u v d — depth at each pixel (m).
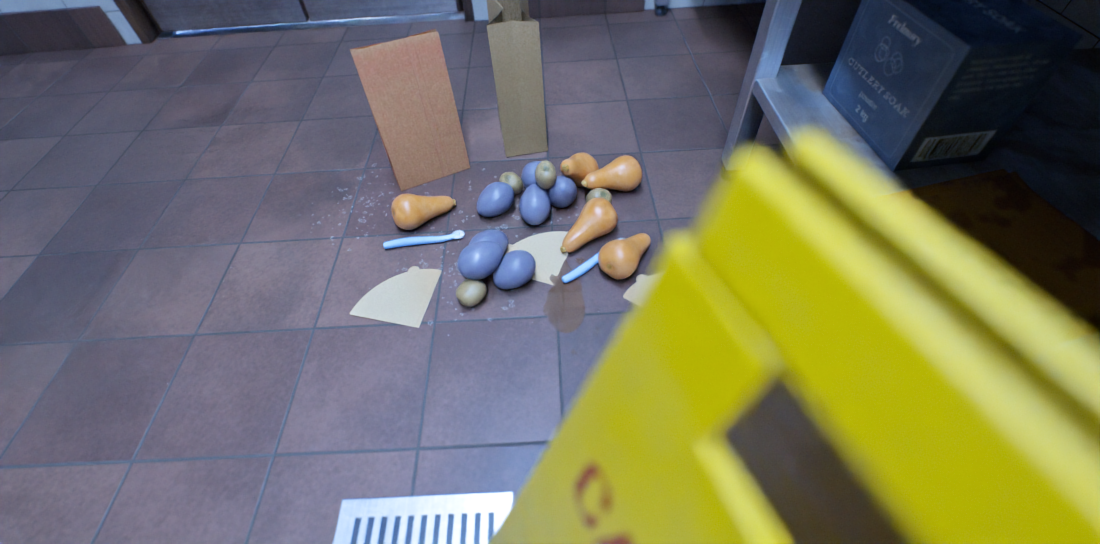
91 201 1.036
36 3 1.419
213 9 1.485
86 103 1.300
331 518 0.612
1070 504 0.078
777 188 0.123
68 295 0.870
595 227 0.852
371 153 1.092
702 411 0.158
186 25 1.519
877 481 0.108
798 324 0.121
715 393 0.152
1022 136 0.675
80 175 1.097
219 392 0.732
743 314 0.137
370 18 1.547
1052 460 0.080
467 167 1.037
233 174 1.070
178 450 0.678
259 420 0.701
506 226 0.925
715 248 0.144
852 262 0.107
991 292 0.100
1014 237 0.555
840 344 0.111
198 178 1.067
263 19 1.513
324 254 0.902
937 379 0.094
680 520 0.177
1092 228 0.563
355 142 1.122
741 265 0.135
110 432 0.700
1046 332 0.094
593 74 1.260
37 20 1.446
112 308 0.846
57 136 1.205
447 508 0.612
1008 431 0.085
